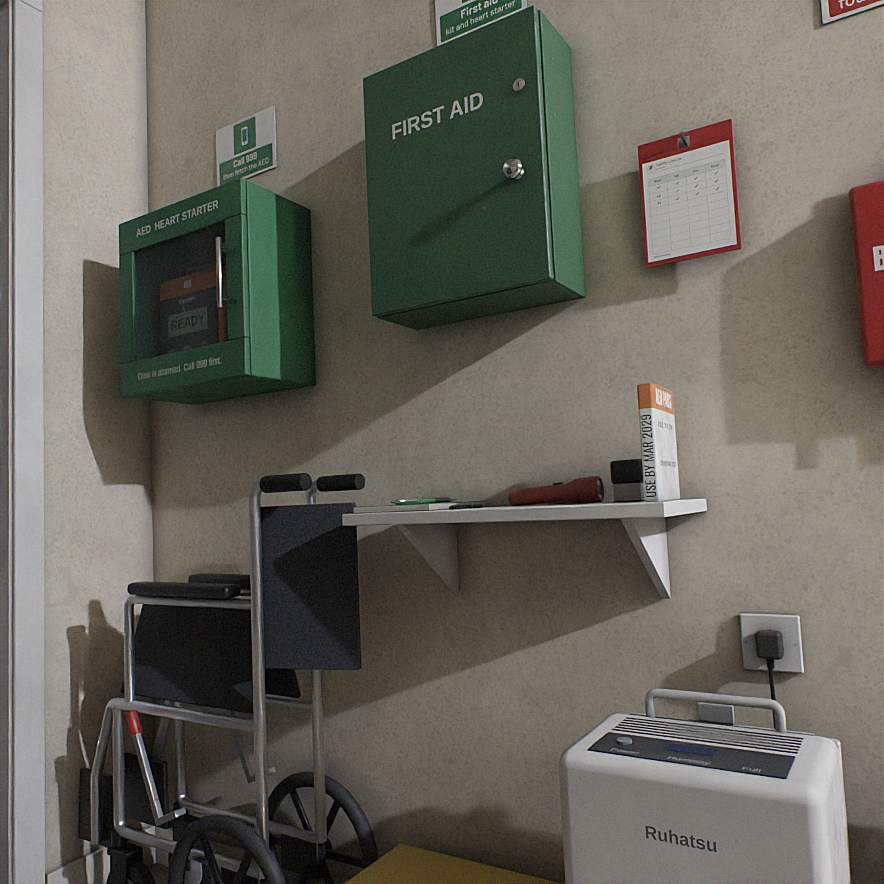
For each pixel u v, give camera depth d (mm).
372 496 1535
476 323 1420
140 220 1654
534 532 1337
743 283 1165
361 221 1582
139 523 1875
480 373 1411
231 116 1814
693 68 1221
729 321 1174
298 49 1703
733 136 1183
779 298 1137
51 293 1727
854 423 1076
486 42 1259
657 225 1217
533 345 1354
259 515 1376
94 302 1818
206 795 1759
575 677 1285
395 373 1517
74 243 1786
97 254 1835
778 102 1149
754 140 1166
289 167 1702
